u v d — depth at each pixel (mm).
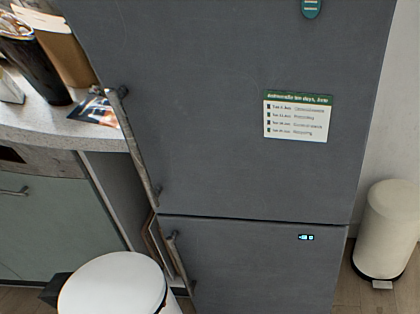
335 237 1023
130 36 632
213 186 898
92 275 978
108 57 662
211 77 675
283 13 584
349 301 1670
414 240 1522
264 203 933
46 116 919
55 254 1345
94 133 884
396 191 1459
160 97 713
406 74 1249
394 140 1468
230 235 1045
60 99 945
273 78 671
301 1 571
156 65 663
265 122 745
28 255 1362
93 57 666
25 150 965
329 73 656
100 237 1245
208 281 1253
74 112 934
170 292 1051
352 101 698
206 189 907
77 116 921
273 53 633
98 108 926
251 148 801
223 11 589
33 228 1228
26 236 1267
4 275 1491
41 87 920
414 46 1177
